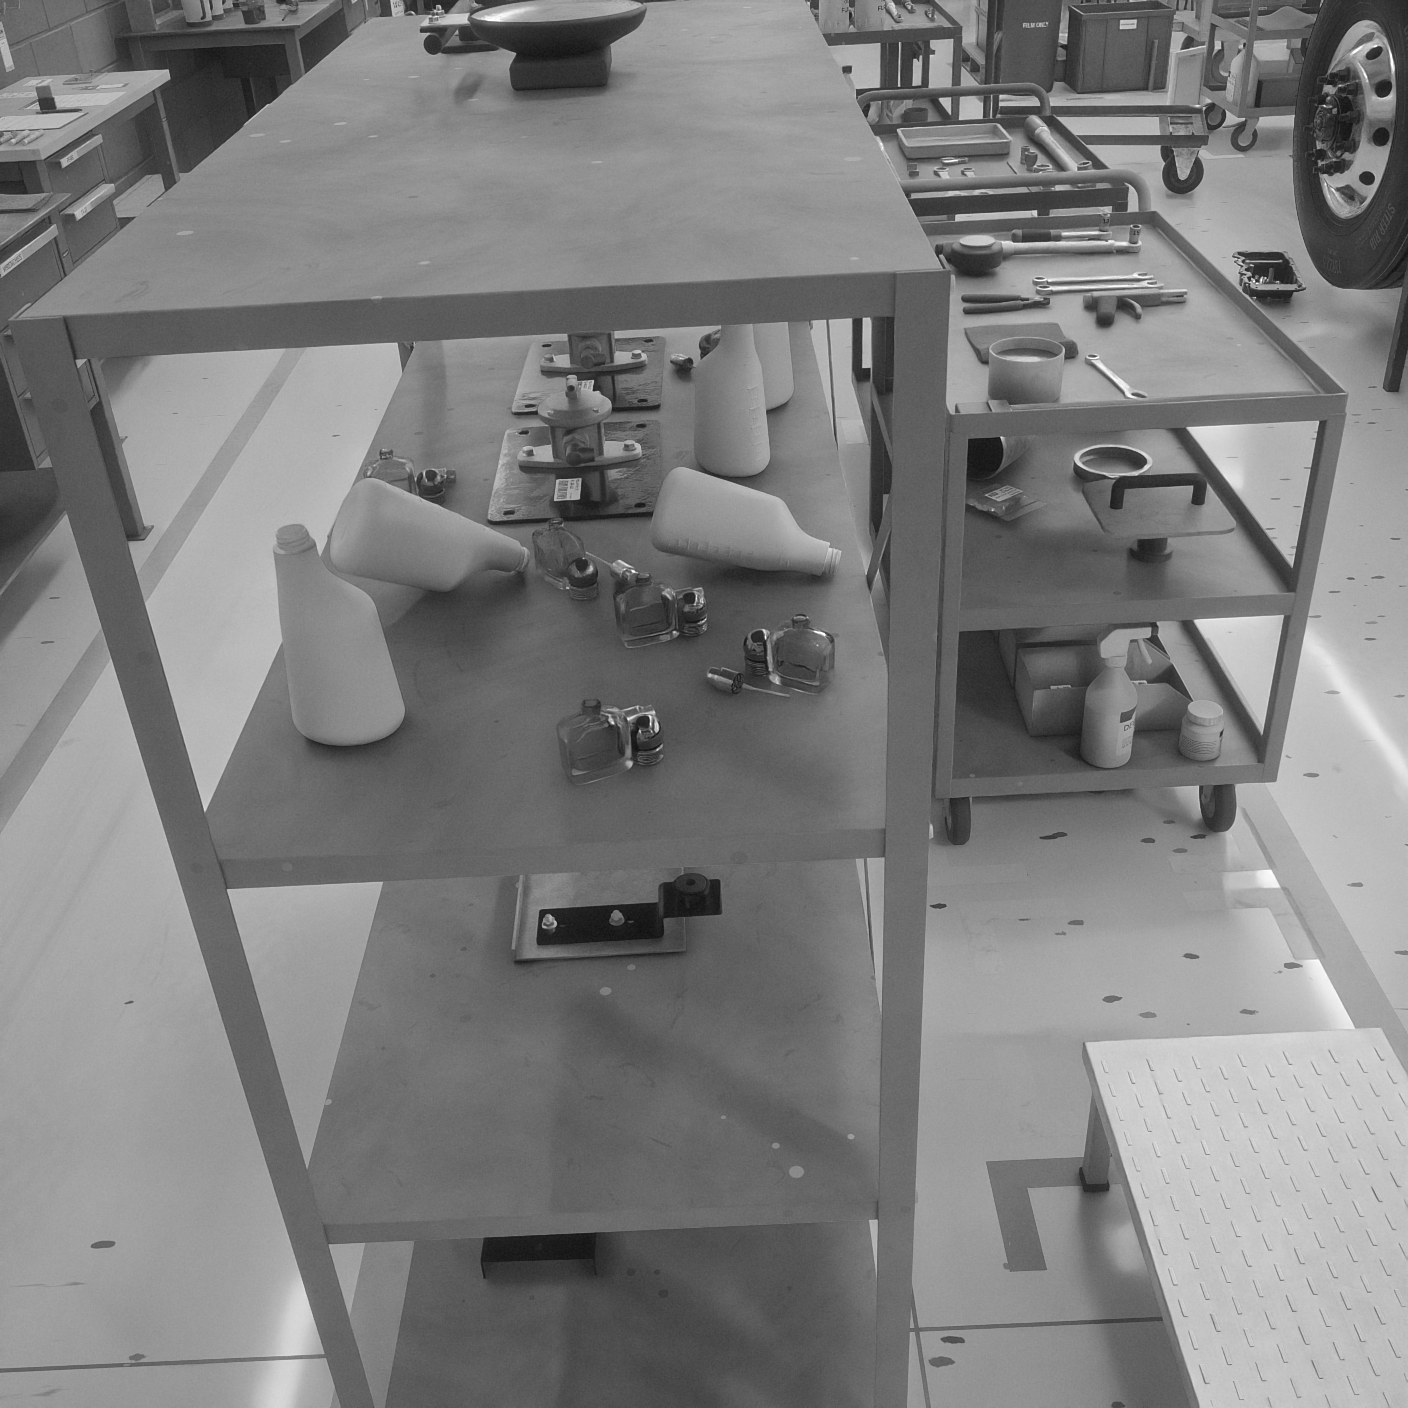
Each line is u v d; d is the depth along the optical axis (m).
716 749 1.284
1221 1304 1.654
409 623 1.501
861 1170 1.446
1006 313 2.701
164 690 1.095
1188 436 2.980
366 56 1.762
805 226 1.040
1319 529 2.341
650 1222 1.428
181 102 6.776
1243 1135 1.851
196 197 1.202
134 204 5.789
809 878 1.824
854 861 1.848
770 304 0.952
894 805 1.162
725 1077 1.556
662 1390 1.740
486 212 1.116
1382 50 4.600
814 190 1.124
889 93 3.989
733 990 1.665
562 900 1.801
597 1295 1.852
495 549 1.544
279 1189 1.389
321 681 1.270
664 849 1.187
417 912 1.806
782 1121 1.503
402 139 1.353
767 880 1.825
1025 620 2.422
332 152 1.321
